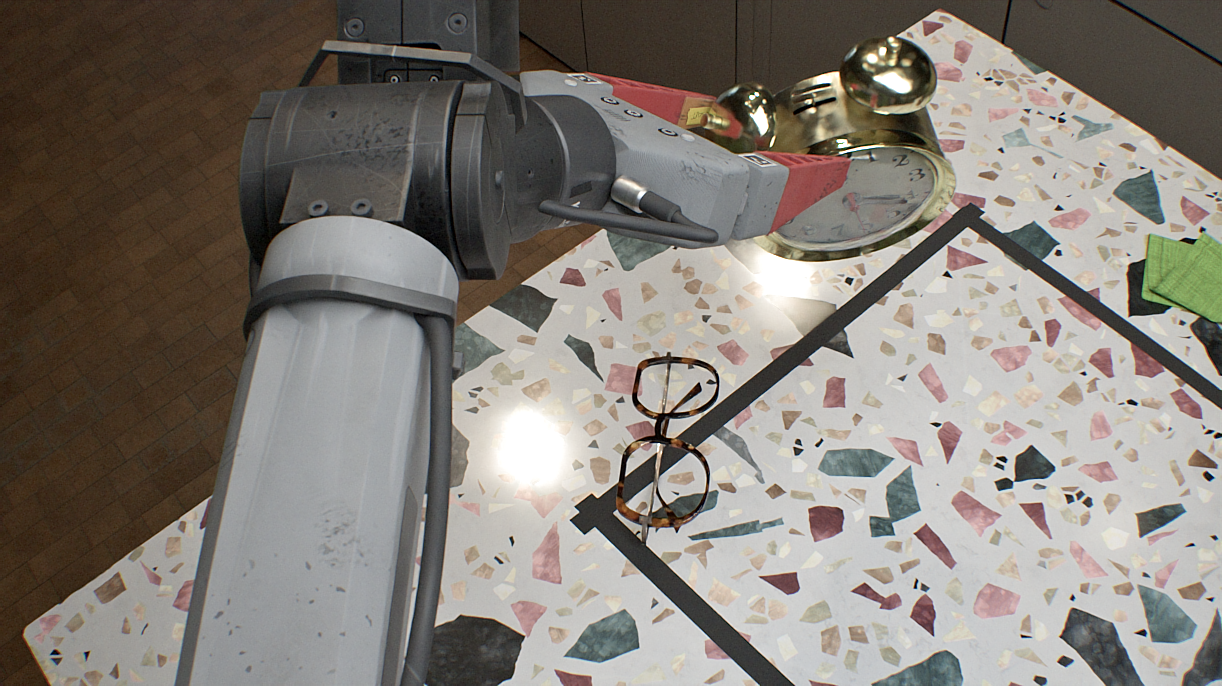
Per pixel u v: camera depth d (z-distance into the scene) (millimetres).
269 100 343
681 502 797
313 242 307
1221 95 1212
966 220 941
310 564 266
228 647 255
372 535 272
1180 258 897
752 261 926
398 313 305
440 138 323
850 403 838
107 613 762
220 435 1889
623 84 570
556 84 509
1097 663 702
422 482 305
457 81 341
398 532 280
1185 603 721
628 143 465
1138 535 755
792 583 754
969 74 1054
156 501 1815
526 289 921
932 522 775
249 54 2520
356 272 304
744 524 784
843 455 812
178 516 1796
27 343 2038
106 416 1925
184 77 2489
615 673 723
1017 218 940
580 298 913
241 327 2030
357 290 298
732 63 1940
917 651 718
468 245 334
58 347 2028
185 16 2638
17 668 1634
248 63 2499
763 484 802
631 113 496
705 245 486
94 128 2407
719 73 1986
